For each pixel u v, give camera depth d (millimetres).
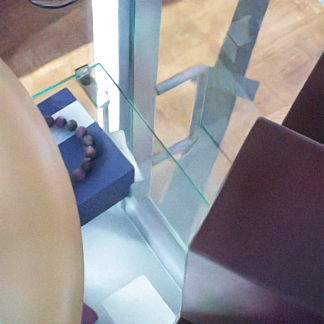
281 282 100
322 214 105
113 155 469
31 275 84
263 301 105
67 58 1336
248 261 101
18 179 85
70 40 1359
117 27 517
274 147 110
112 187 464
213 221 104
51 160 90
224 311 118
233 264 101
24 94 92
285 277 100
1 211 82
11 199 84
